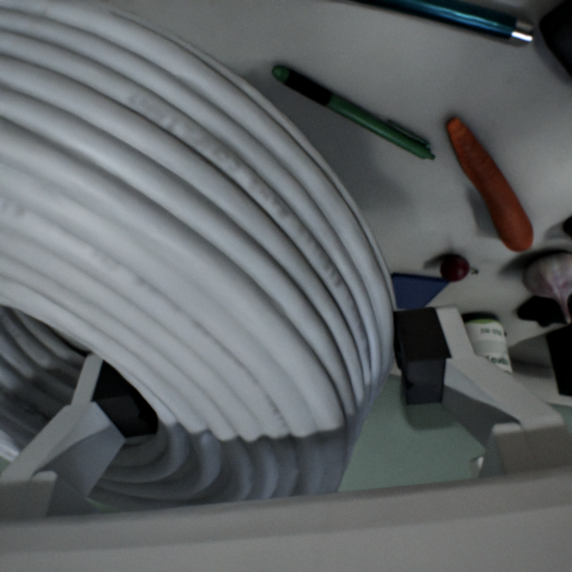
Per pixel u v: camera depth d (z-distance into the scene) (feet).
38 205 0.237
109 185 0.232
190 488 0.442
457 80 1.036
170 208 0.246
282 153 0.291
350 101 1.092
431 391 0.377
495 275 1.759
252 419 0.325
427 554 0.235
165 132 0.256
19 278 0.269
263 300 0.267
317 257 0.300
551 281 1.554
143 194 0.243
